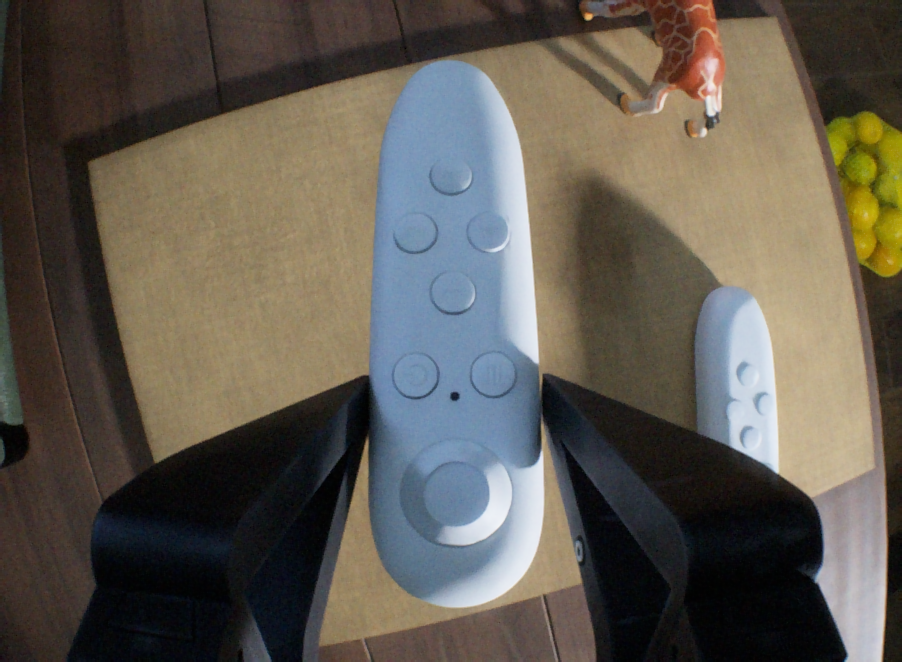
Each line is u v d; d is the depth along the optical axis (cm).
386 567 13.1
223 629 6.7
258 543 7.9
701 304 27.5
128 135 26.0
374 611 27.2
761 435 25.7
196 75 26.1
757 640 6.3
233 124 25.9
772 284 27.7
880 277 108.7
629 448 9.5
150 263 25.9
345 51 26.5
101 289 26.2
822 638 6.2
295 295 26.4
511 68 26.5
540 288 27.0
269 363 26.4
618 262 27.2
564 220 27.0
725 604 6.8
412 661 27.9
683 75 20.5
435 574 12.5
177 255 25.9
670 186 27.2
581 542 11.4
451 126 14.7
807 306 27.9
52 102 25.6
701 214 27.4
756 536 6.9
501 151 14.6
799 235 27.7
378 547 13.2
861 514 29.2
